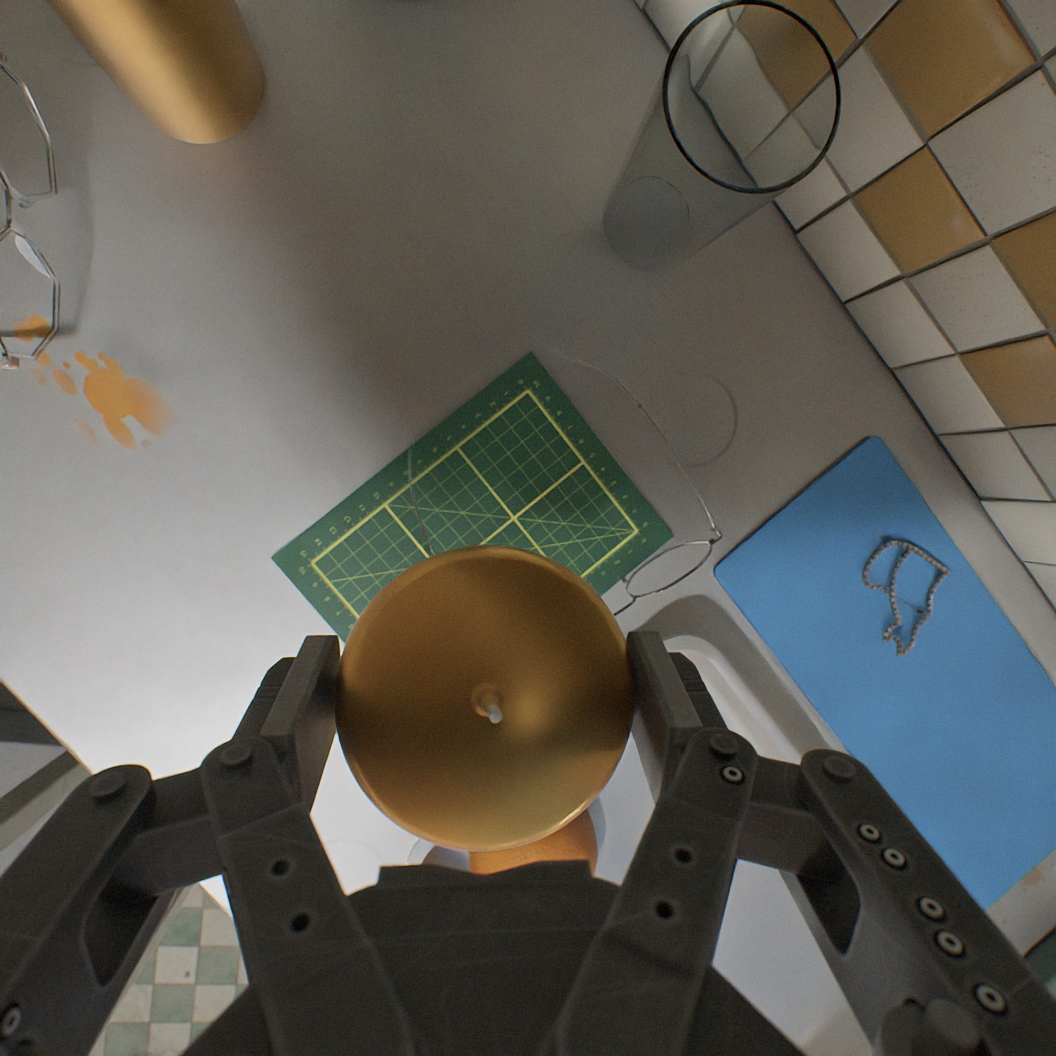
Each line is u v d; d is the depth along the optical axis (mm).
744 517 372
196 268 329
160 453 333
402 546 347
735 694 350
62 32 316
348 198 336
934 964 79
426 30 335
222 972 1211
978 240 275
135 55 256
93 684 336
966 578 387
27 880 87
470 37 338
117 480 331
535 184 347
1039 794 402
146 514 334
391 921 84
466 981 77
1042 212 248
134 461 332
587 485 357
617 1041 64
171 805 106
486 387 347
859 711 384
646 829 91
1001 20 216
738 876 384
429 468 346
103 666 336
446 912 85
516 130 344
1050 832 405
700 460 367
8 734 860
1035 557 378
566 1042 64
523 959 79
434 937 82
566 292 352
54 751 848
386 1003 67
